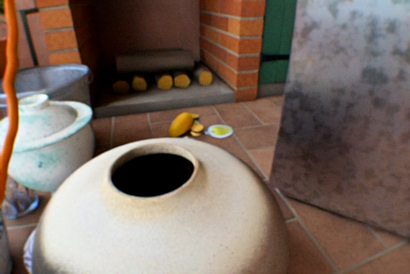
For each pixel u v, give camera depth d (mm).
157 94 1089
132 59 1074
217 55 1257
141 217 222
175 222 221
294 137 493
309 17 382
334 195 502
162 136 869
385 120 387
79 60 855
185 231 216
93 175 284
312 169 503
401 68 342
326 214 552
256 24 967
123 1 1315
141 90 1115
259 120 974
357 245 475
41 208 572
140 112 1031
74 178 293
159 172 461
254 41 1001
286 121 487
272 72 1102
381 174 429
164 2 1377
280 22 993
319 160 486
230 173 290
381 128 396
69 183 287
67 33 800
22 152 382
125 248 203
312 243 487
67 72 774
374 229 506
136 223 219
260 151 780
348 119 421
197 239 212
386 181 429
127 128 923
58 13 761
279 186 568
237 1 936
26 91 734
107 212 231
